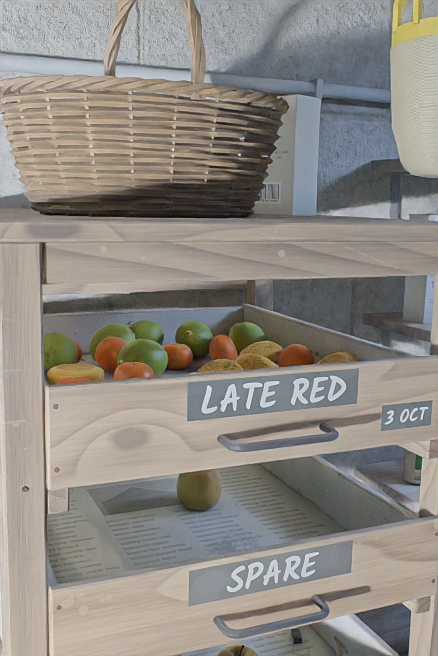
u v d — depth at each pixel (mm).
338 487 1092
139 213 829
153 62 1270
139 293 1327
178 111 799
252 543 1022
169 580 773
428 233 828
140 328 1208
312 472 1158
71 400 699
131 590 757
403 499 1421
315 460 1148
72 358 1091
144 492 1190
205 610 796
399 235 813
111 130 790
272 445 750
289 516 1111
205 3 1289
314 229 770
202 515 1108
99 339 1151
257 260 766
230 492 1197
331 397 815
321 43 1388
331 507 1112
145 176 809
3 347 675
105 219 738
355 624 1069
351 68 1421
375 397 839
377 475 1517
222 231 730
